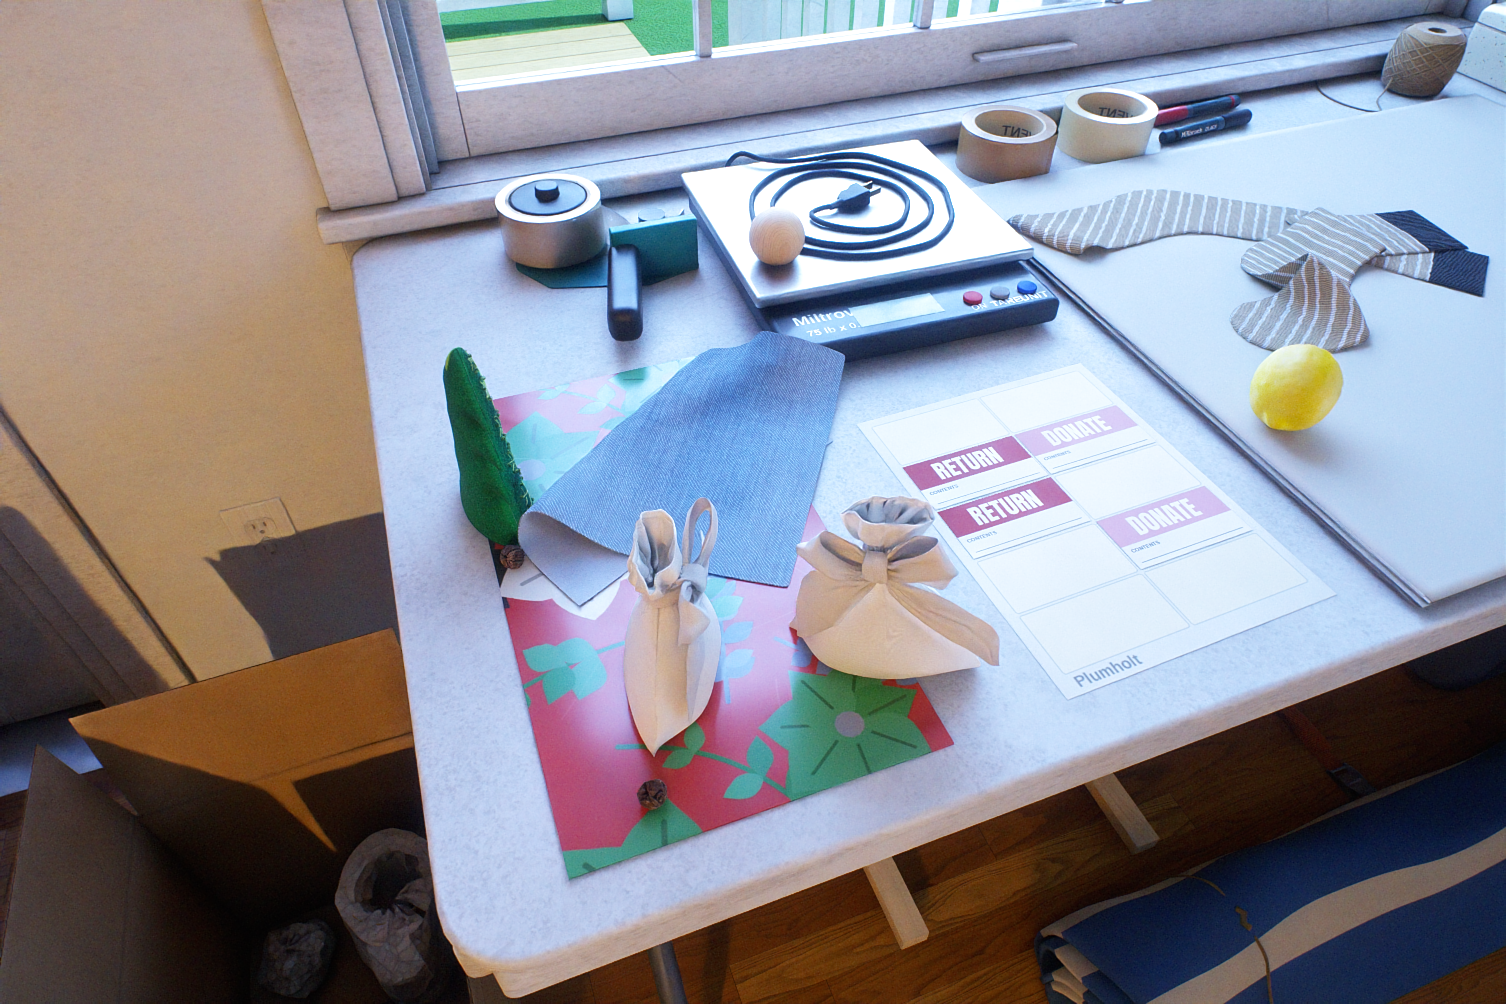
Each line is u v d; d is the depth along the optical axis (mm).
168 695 899
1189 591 625
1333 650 591
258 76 846
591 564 636
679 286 891
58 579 1095
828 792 521
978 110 1071
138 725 904
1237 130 1149
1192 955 1031
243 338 1001
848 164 968
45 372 952
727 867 490
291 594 1257
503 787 522
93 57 794
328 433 1114
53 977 765
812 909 1206
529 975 471
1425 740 1387
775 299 799
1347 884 1091
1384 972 1097
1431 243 922
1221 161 1063
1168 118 1147
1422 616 611
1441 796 1210
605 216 988
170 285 938
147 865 957
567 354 813
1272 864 1111
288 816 1052
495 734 546
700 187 937
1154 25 1210
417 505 680
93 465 1036
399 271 908
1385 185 1022
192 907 1031
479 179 982
